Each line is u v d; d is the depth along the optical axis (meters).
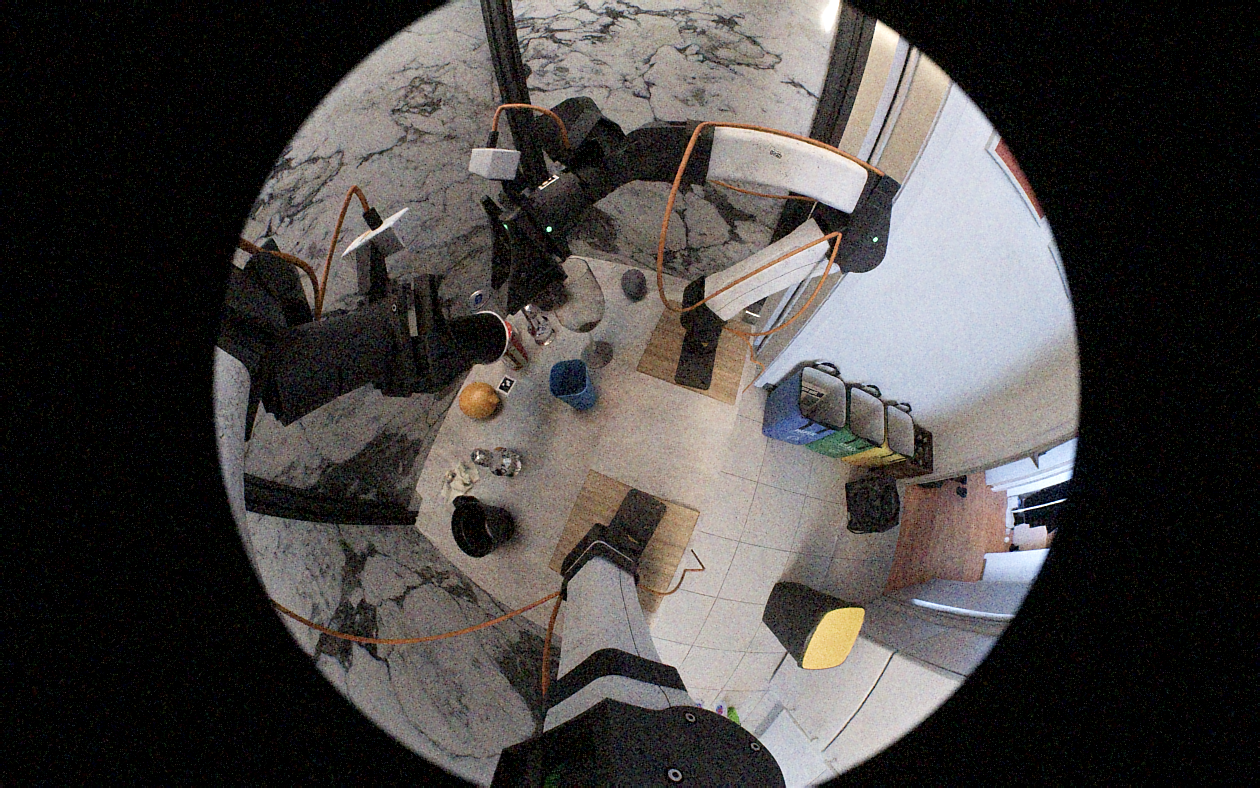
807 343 0.903
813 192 0.153
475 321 0.239
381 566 0.165
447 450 0.414
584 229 0.538
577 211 0.209
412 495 0.340
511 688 0.116
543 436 0.432
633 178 0.174
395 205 0.170
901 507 0.978
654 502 0.369
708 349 0.456
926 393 0.706
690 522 0.363
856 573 0.857
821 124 0.142
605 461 0.415
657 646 0.794
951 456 0.671
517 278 0.213
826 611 0.497
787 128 0.188
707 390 0.456
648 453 0.420
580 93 0.212
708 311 0.352
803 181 0.148
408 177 0.161
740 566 0.973
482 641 0.175
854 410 1.090
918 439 0.893
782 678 0.545
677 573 0.334
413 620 0.126
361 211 0.122
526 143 0.295
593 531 0.240
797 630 0.549
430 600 0.186
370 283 0.094
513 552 0.342
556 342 0.515
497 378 0.482
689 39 0.097
